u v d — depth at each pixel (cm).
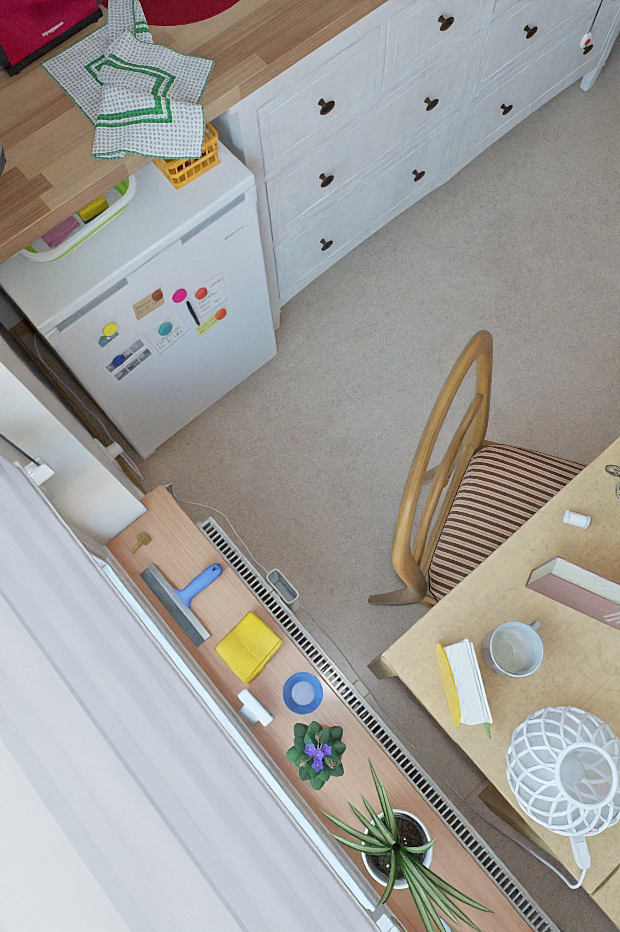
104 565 141.6
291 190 172.3
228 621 145.4
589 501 132.2
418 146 199.1
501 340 224.8
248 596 146.9
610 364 221.7
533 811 104.9
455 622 125.7
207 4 138.5
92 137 129.3
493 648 123.6
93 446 146.6
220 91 132.1
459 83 188.6
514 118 228.7
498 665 114.3
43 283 136.4
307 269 209.2
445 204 241.0
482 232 237.3
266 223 175.6
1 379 86.4
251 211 152.6
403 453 213.7
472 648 111.9
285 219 180.3
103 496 132.2
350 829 110.8
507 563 128.8
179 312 163.2
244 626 143.5
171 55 133.8
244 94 135.3
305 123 156.3
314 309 229.3
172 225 140.0
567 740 103.7
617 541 129.8
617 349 223.2
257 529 207.2
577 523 128.9
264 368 223.1
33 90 132.9
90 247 138.8
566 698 121.5
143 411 187.6
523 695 121.8
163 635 137.6
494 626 125.4
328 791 135.3
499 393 219.2
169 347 172.0
